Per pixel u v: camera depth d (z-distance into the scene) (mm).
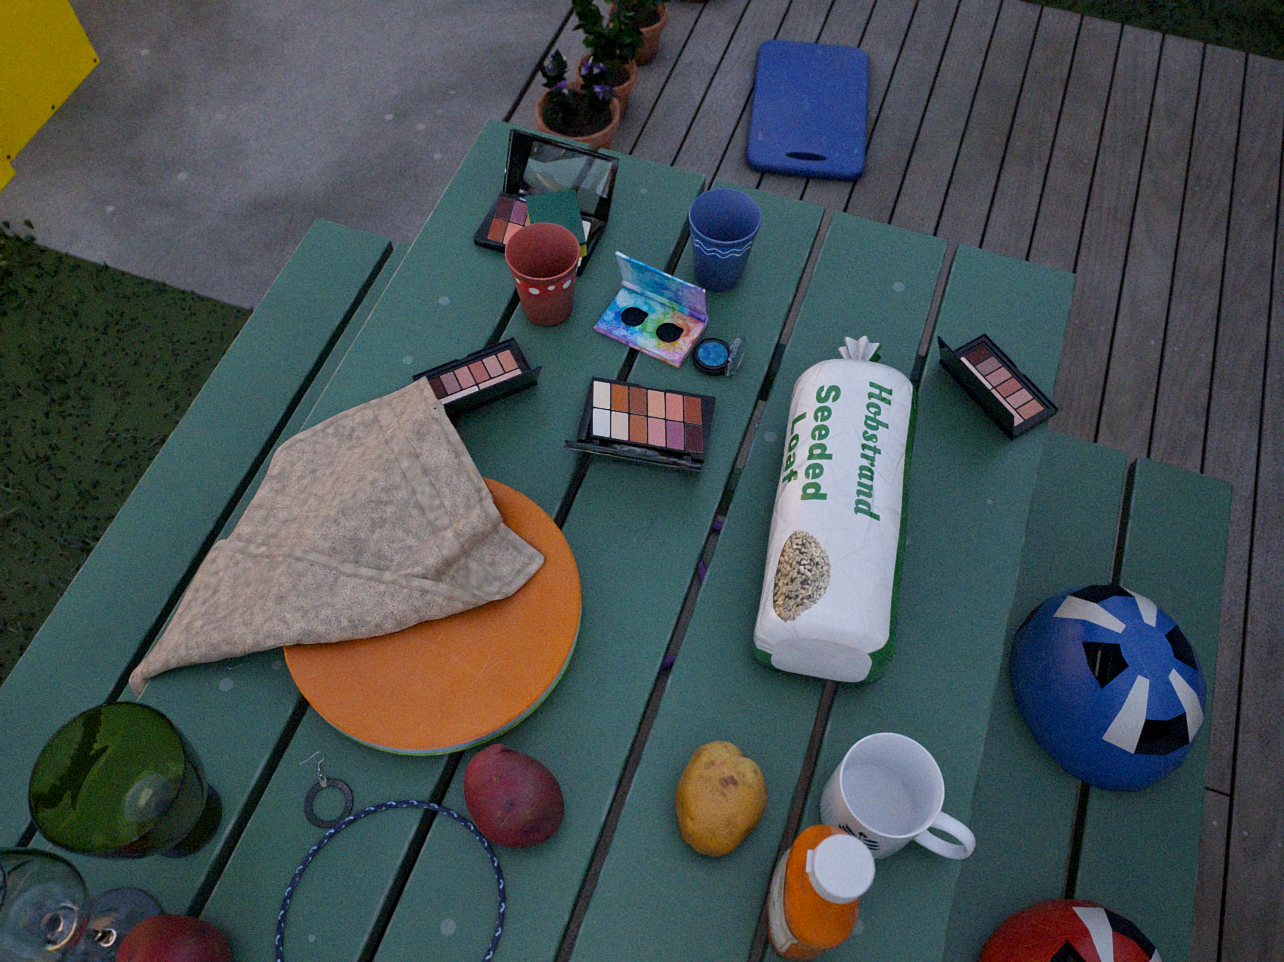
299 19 2453
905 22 2474
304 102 2320
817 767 908
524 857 869
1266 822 1594
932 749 916
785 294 1159
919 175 2236
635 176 1242
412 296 1151
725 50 2432
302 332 1485
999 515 1029
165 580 1299
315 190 2194
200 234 2132
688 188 1234
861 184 2221
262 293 2061
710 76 2376
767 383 1176
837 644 854
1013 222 2174
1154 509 1363
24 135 2237
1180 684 1114
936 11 2495
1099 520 1355
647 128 2294
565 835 878
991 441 1070
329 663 915
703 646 960
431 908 849
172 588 1294
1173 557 1330
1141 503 1367
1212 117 2331
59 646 1256
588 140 2086
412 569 939
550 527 973
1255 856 1570
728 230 1151
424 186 2203
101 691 1230
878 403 941
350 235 1572
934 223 2171
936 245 1196
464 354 1114
